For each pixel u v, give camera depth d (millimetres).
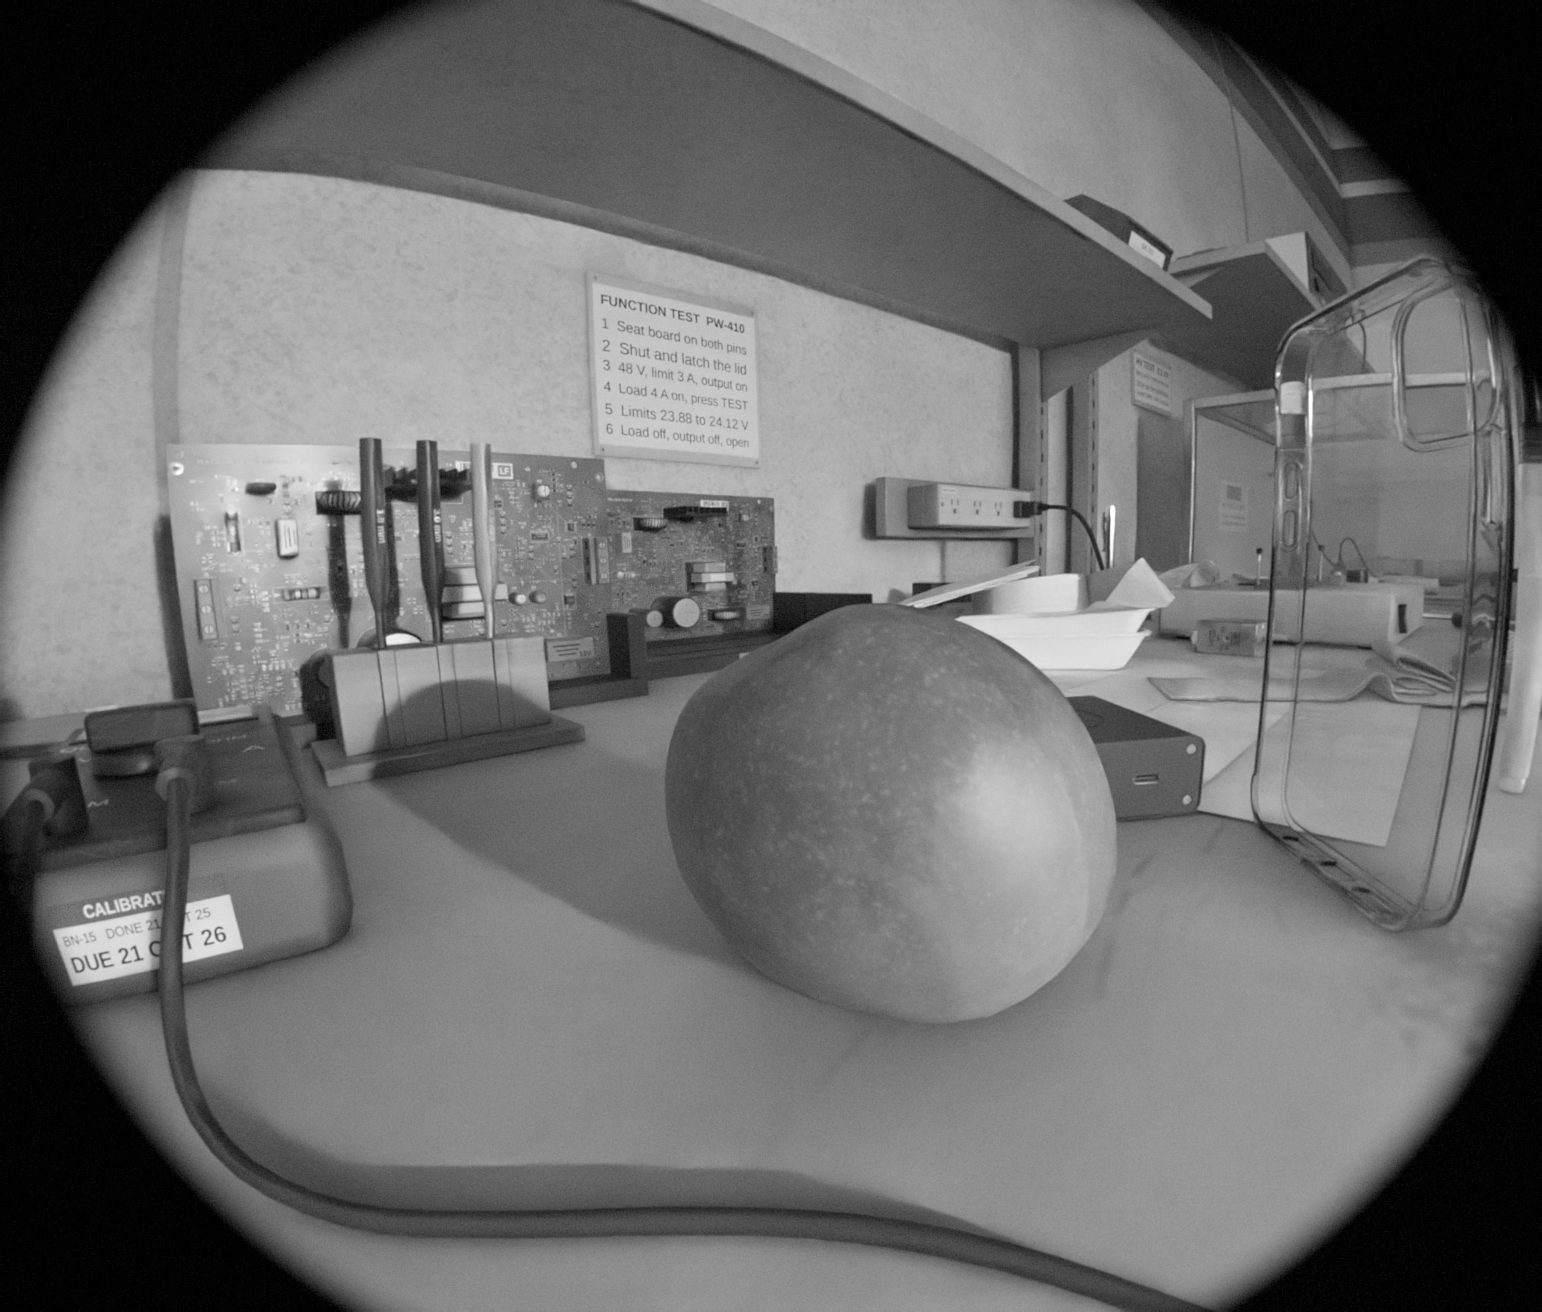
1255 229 1910
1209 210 1652
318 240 505
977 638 111
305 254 501
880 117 474
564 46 377
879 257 733
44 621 420
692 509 612
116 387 431
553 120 459
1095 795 103
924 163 540
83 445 423
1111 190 1299
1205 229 1636
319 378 524
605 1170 88
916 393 980
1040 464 1117
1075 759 102
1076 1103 98
